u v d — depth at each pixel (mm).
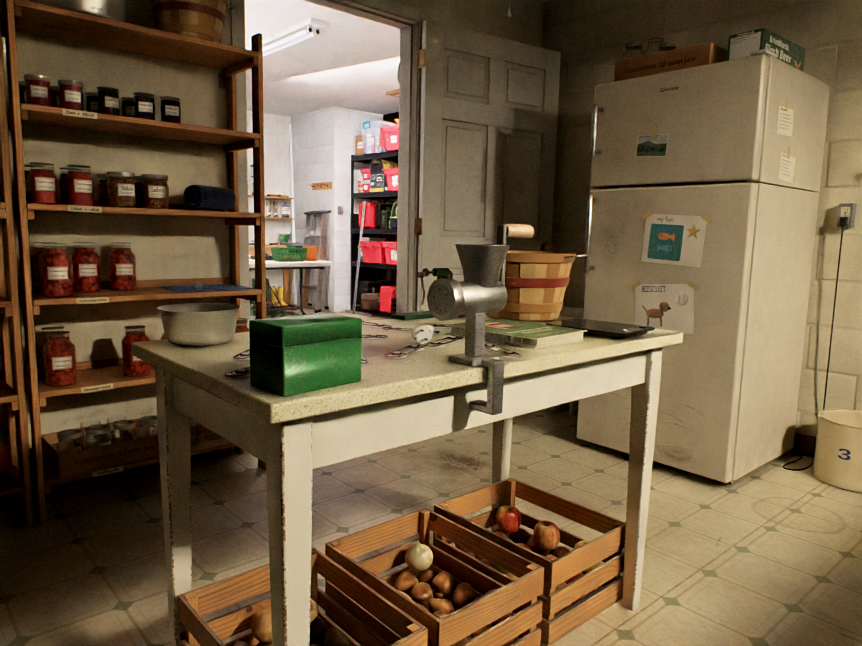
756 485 2570
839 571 1910
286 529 931
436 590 1646
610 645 1540
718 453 2491
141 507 2247
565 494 2439
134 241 2464
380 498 2366
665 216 2582
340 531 2098
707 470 2530
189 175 2574
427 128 3267
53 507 2232
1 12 2096
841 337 2798
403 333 1483
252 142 2448
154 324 2550
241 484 2469
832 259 2801
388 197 7967
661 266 2612
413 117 3322
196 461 2704
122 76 2369
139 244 2478
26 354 2055
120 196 2178
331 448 986
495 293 1137
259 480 2512
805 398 2925
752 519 2255
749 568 1917
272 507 946
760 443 2658
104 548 1954
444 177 3375
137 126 2206
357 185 7908
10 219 1943
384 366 1110
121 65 2363
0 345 2213
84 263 2236
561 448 2970
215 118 2617
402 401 1071
